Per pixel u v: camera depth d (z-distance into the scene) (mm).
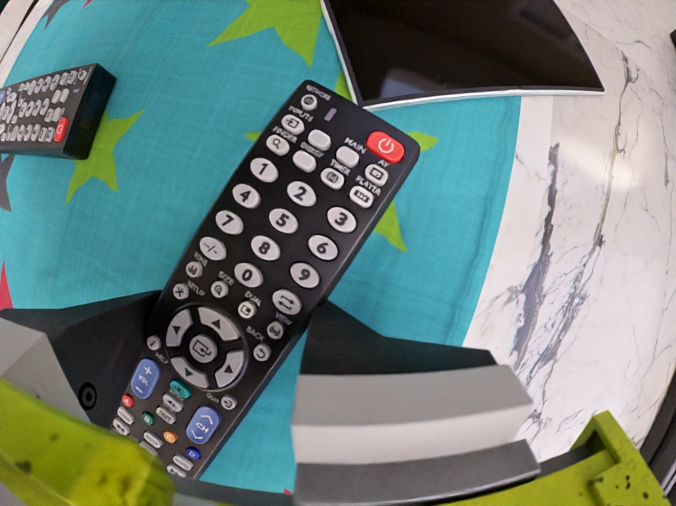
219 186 120
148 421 95
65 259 120
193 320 97
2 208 127
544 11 113
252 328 96
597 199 114
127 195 122
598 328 111
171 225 120
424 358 57
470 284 114
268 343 96
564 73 111
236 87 122
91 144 121
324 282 96
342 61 113
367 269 116
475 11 113
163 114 123
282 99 120
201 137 121
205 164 121
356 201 95
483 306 115
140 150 122
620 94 115
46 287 119
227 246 98
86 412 59
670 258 109
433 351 59
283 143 97
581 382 111
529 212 116
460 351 58
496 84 111
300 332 97
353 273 116
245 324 96
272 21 123
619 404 108
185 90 123
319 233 97
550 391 111
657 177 112
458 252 115
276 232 97
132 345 88
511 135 116
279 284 96
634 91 114
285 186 98
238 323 97
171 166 121
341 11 115
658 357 107
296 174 98
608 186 114
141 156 122
